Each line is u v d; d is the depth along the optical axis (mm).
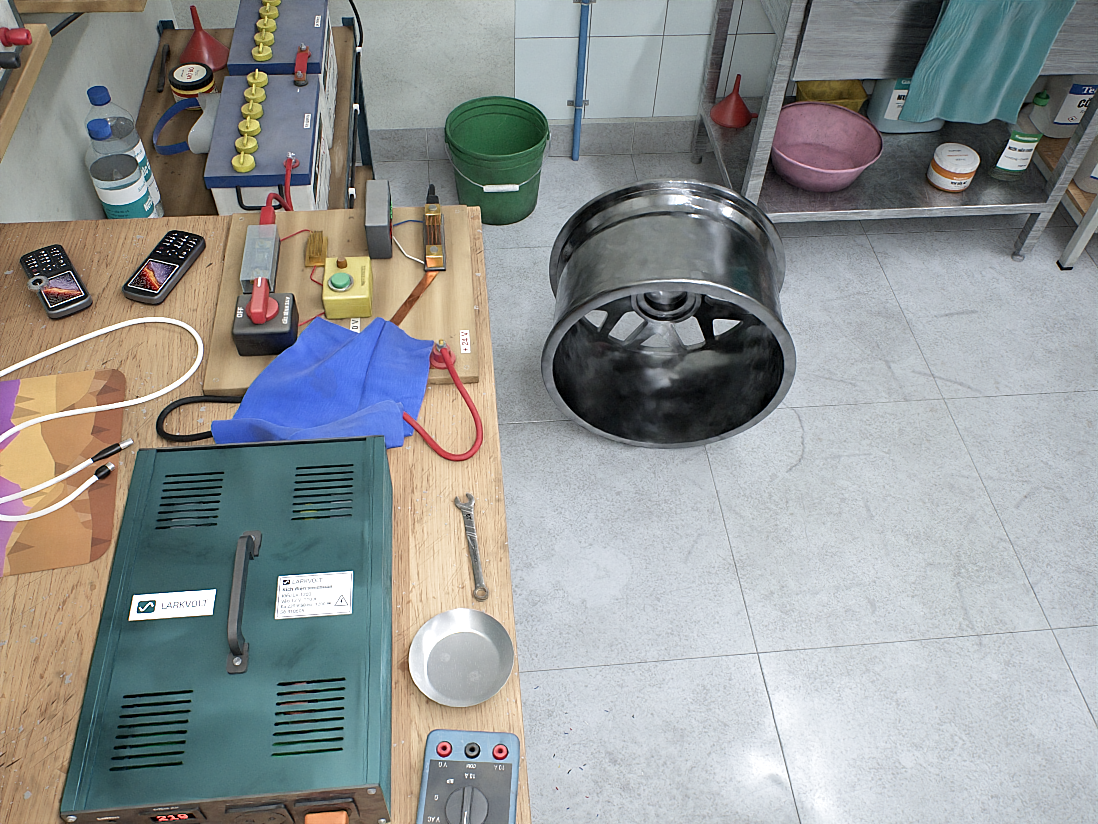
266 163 1615
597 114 2722
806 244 2610
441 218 1384
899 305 2472
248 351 1197
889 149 2563
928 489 2100
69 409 1161
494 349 2317
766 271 1915
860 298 2481
